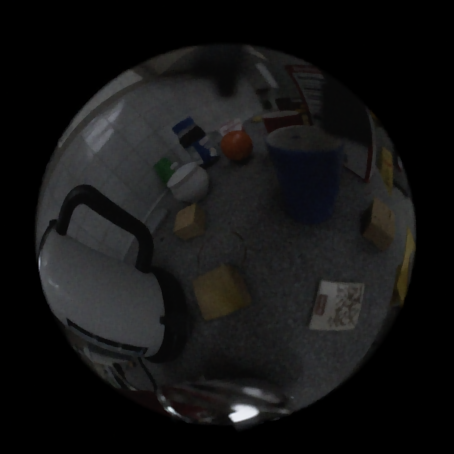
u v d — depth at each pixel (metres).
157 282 0.154
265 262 0.139
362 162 0.085
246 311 0.120
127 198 0.315
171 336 0.117
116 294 0.086
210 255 0.180
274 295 0.116
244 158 0.260
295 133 0.100
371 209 0.071
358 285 0.067
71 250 0.055
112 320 0.066
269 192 0.188
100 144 0.167
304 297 0.100
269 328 0.099
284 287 0.115
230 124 0.344
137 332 0.083
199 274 0.172
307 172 0.076
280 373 0.061
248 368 0.079
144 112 0.222
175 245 0.230
